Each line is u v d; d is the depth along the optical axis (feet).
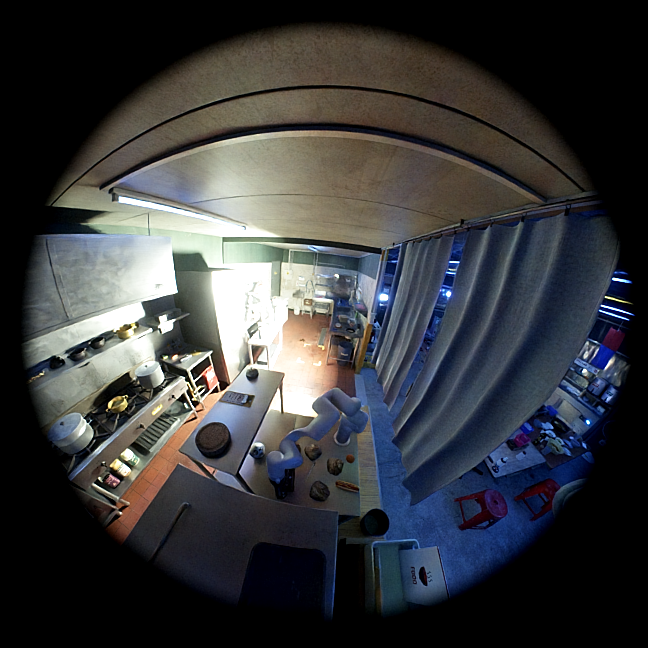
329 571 0.738
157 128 0.573
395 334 4.354
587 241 0.473
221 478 2.122
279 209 3.195
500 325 1.353
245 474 2.316
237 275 7.291
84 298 1.502
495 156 0.644
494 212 1.390
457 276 2.138
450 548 2.168
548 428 3.454
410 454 2.418
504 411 1.095
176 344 6.246
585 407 3.618
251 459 2.623
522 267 1.097
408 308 3.993
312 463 2.767
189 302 6.163
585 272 0.524
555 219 0.684
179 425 4.708
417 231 3.383
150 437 3.758
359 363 10.373
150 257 2.759
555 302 0.764
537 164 0.494
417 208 2.113
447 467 1.540
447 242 2.508
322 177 1.687
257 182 1.854
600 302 0.413
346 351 10.890
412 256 3.951
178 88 0.344
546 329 0.838
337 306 16.288
